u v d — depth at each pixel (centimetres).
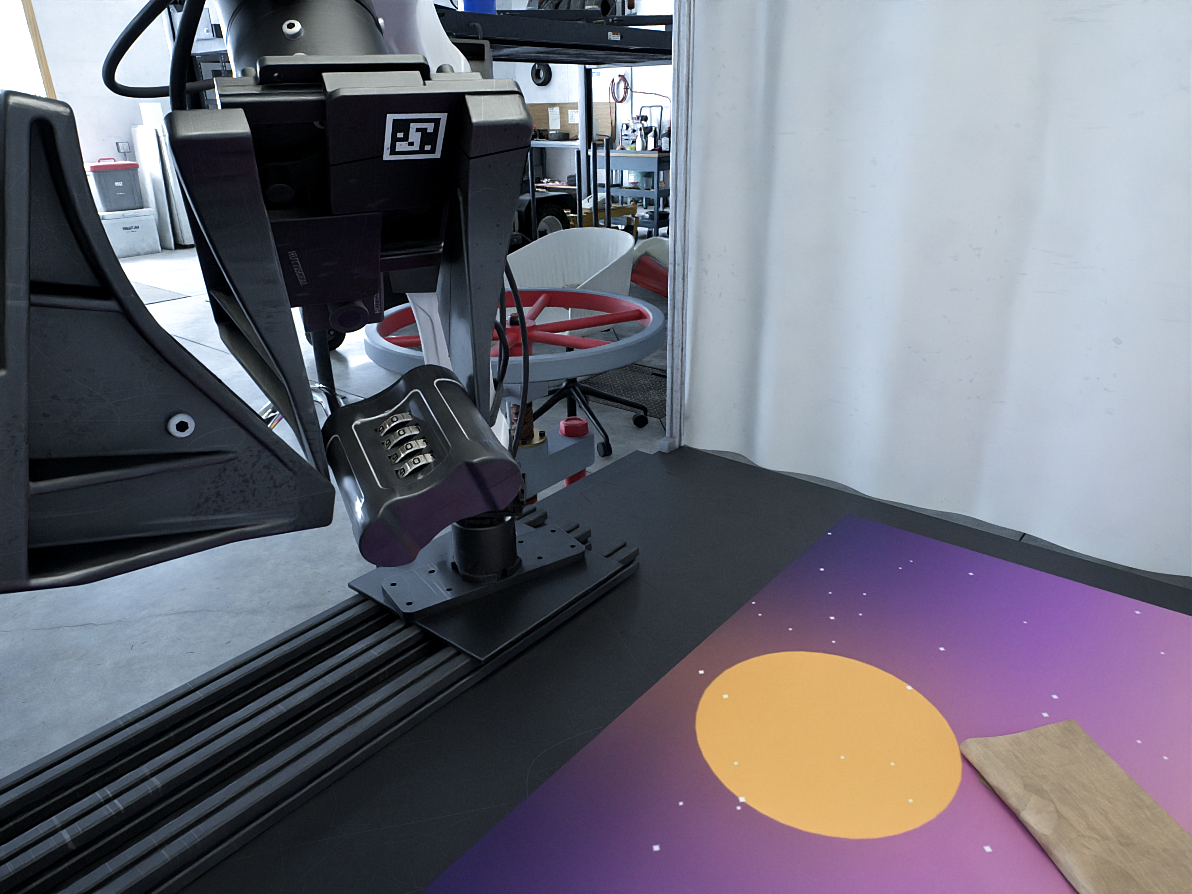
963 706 67.2
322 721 66.9
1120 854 52.4
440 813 58.0
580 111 840.3
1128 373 81.1
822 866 53.3
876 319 95.9
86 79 779.0
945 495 98.5
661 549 91.8
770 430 109.4
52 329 17.0
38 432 17.5
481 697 69.3
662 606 81.4
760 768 61.3
